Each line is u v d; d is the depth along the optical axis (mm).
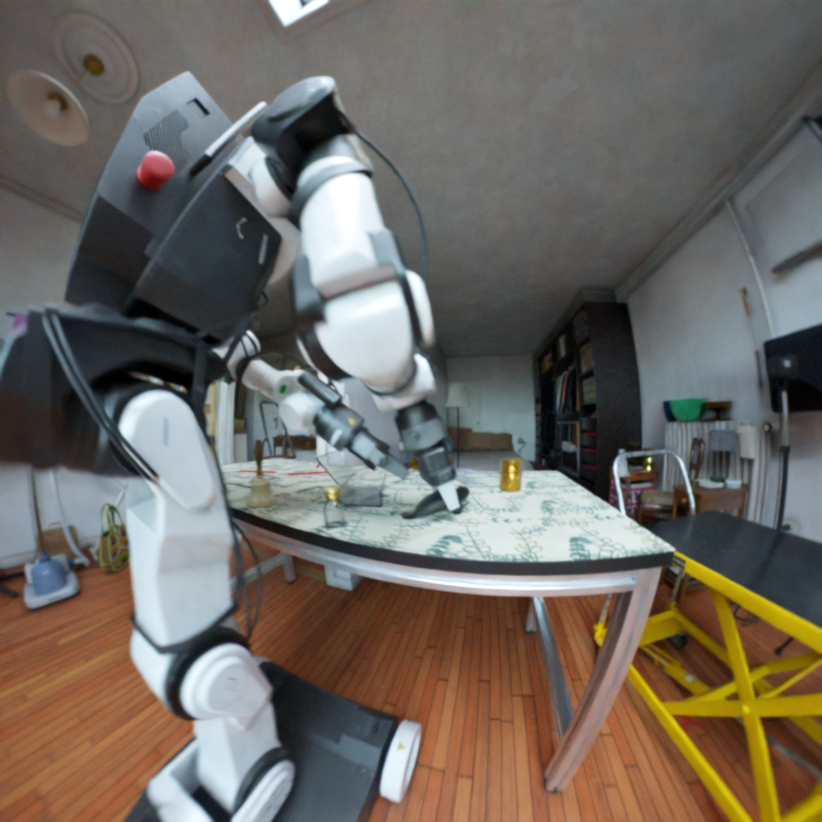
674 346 1466
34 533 585
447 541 379
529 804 192
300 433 3622
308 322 202
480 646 788
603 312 2182
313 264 184
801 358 370
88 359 124
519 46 404
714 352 1045
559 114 660
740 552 287
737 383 874
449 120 798
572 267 1981
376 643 828
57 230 630
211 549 239
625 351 2103
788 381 425
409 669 689
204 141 157
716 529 413
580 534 344
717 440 861
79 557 694
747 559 257
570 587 279
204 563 233
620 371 2119
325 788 204
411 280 208
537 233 1615
